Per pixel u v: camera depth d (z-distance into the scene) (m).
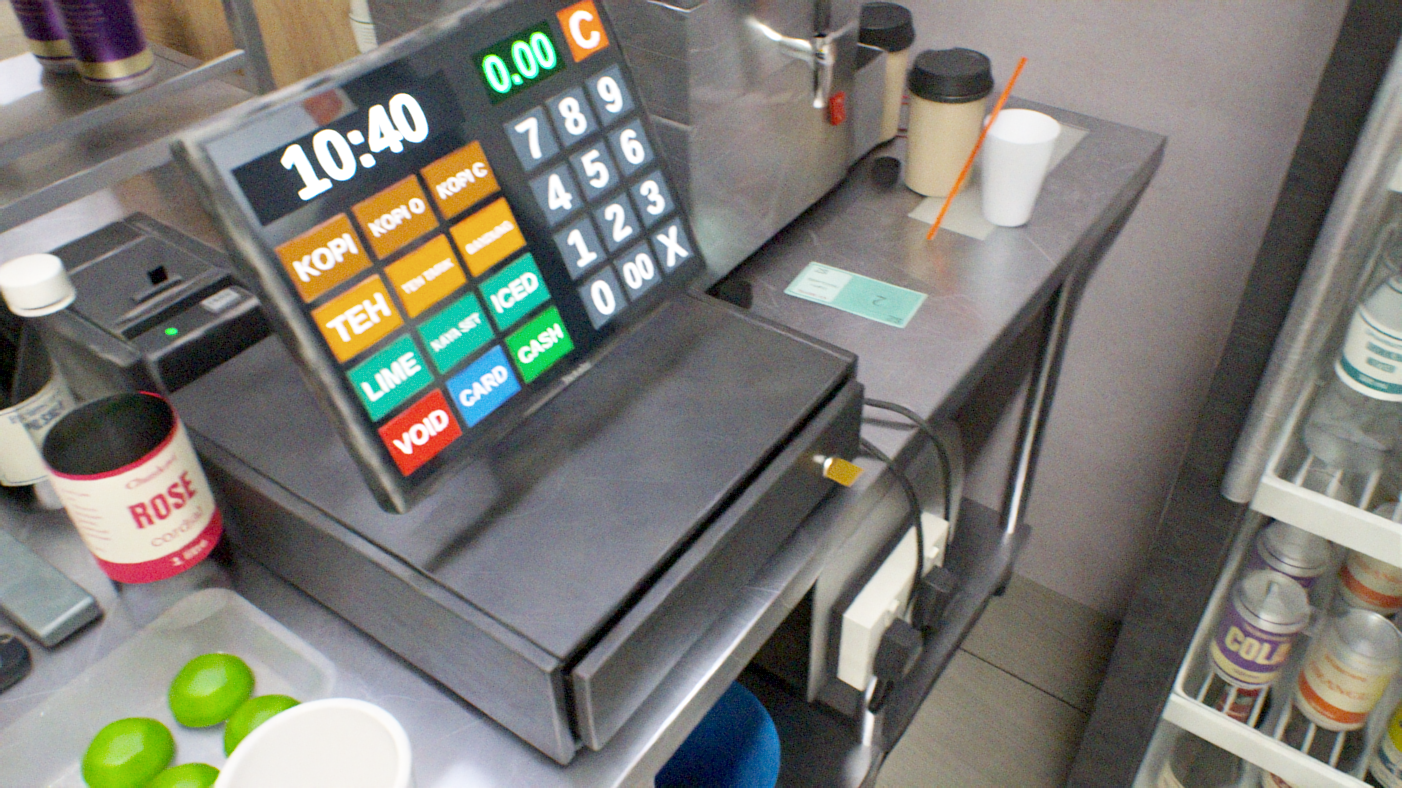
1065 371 1.650
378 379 0.669
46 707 0.754
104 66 1.069
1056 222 1.206
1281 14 1.232
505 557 0.710
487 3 0.728
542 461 0.777
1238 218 1.379
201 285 0.889
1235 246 1.400
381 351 0.670
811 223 1.210
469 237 0.715
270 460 0.781
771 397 0.827
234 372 0.856
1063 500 1.787
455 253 0.709
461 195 0.710
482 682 0.710
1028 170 1.146
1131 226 1.465
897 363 1.024
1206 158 1.362
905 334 1.057
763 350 0.870
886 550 0.993
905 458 0.957
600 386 0.839
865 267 1.144
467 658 0.703
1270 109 1.290
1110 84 1.381
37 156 1.003
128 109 0.997
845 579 0.945
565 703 0.675
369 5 1.115
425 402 0.692
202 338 0.861
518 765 0.715
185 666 0.745
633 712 0.744
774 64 1.026
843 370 0.852
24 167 0.988
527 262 0.749
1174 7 1.291
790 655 1.616
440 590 0.690
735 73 0.977
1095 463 1.709
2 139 1.028
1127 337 1.558
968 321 1.072
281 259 0.625
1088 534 1.795
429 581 0.696
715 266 1.074
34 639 0.797
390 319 0.674
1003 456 1.811
